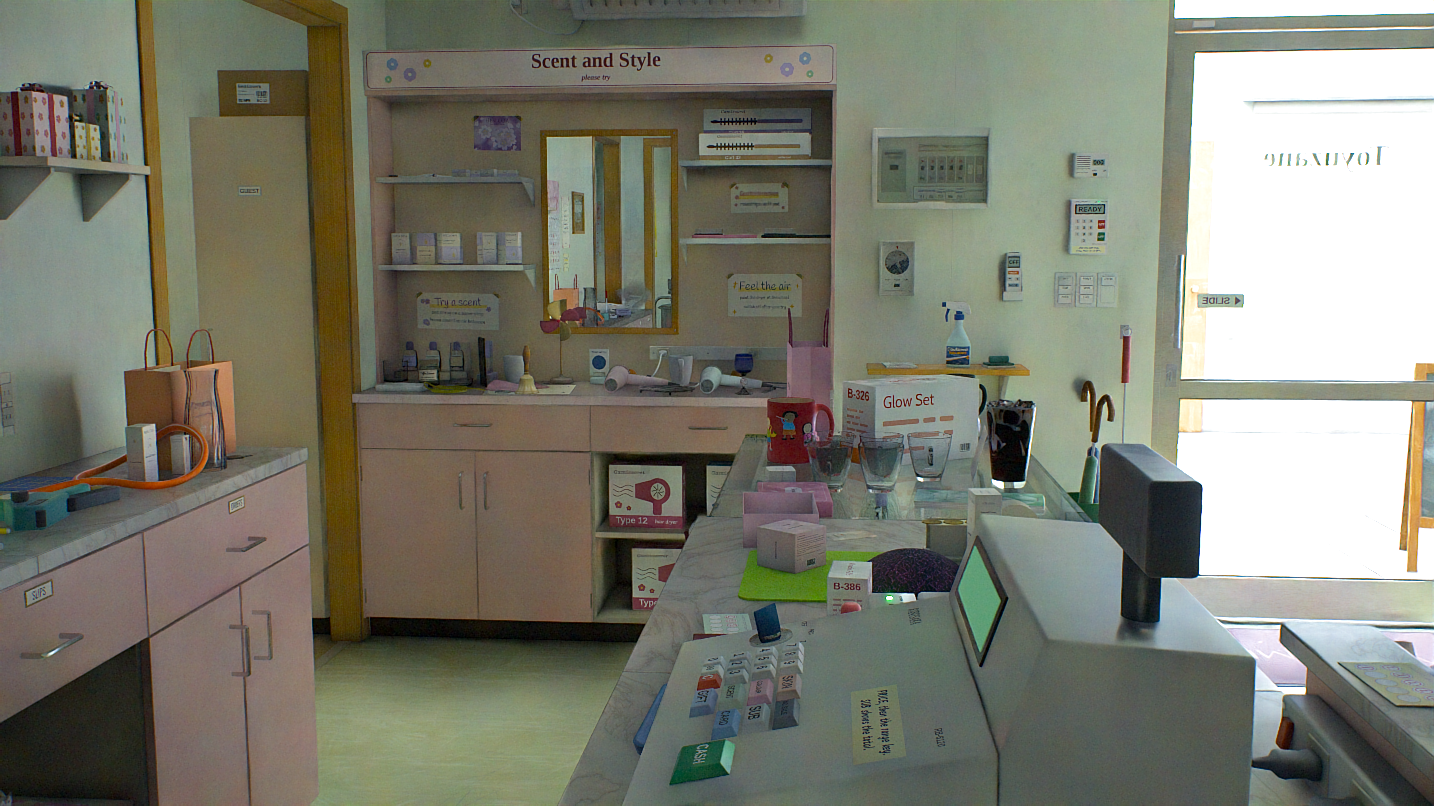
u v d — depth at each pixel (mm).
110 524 2153
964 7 4456
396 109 4665
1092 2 4415
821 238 4390
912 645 918
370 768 3398
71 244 2753
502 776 3345
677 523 4404
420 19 4634
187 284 4837
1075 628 720
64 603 2020
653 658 1401
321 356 4344
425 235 4559
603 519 4518
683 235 4624
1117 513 753
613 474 4412
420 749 3523
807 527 1765
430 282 4732
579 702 3874
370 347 4528
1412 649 3536
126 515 2222
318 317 4329
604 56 4335
